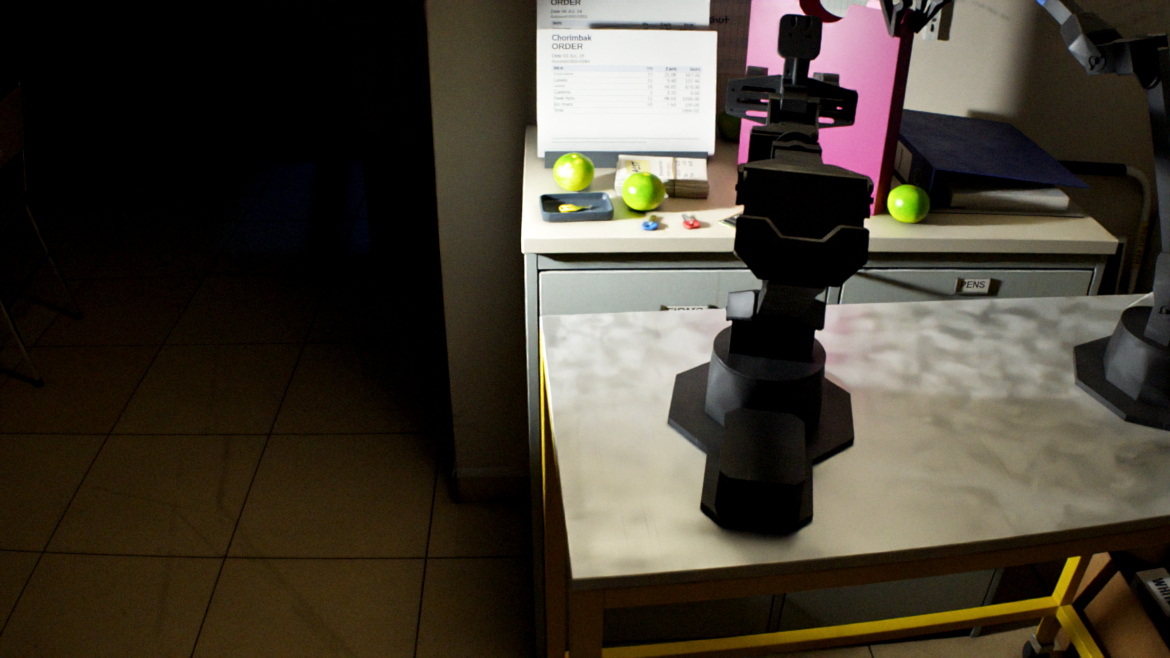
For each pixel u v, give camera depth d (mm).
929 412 1045
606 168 1524
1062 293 1410
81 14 4908
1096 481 938
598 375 1096
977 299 1405
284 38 4807
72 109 4104
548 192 1430
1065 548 889
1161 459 970
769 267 663
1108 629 1581
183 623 1810
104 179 3915
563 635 1494
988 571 1731
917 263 1365
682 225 1336
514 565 2006
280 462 2278
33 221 2644
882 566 861
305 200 3704
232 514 2105
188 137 4387
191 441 2334
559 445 980
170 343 2743
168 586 1895
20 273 3127
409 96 2989
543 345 1153
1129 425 1026
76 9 4889
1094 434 1011
